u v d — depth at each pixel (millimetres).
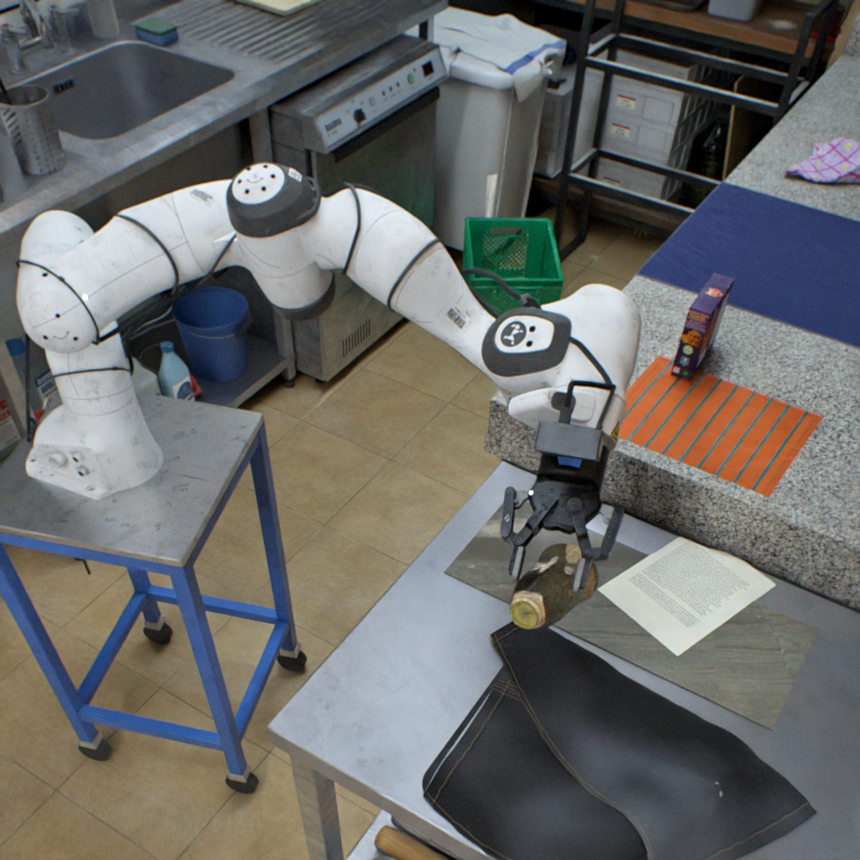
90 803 1971
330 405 2850
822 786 1065
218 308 2718
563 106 3286
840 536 1219
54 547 1435
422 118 2624
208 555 2437
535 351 1004
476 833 1008
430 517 2550
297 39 2388
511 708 1115
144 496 1472
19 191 1842
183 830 1938
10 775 2008
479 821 1013
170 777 2016
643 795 1008
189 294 2660
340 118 2288
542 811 1020
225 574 2396
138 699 2143
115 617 2295
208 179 2278
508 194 3145
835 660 1183
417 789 1048
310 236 1153
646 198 3010
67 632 2261
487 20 2951
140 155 1956
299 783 1209
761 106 2641
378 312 2920
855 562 1225
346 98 2294
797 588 1260
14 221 1769
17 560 2407
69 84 2250
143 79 2388
